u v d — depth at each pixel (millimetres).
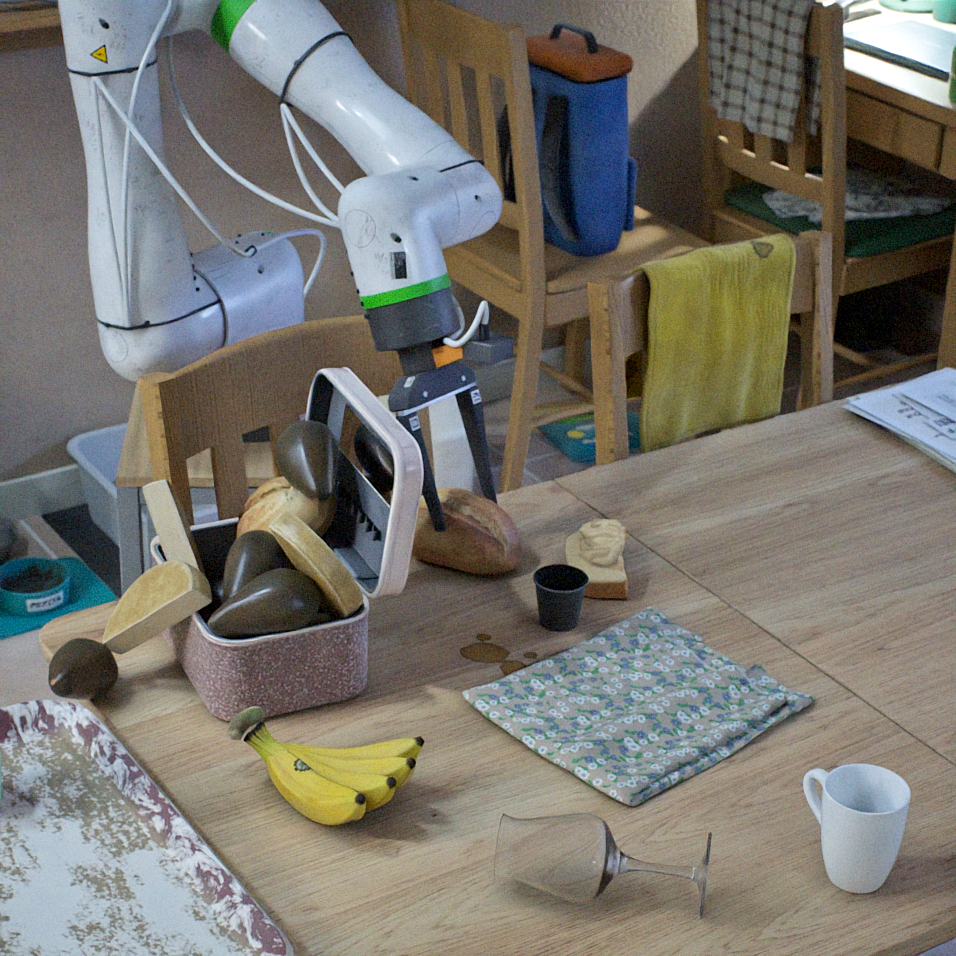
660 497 2707
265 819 2097
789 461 2804
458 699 2292
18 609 3837
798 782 2175
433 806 2123
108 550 4058
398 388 2467
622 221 4204
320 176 4234
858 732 2257
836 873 2014
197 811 2106
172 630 2329
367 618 2268
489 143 3995
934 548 2610
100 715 2255
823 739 2244
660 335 2838
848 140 4929
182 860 2001
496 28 3833
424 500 2527
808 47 4056
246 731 2229
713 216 4496
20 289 3979
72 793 2091
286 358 2616
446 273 2470
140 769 2100
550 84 4106
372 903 1989
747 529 2639
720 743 2217
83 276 4039
